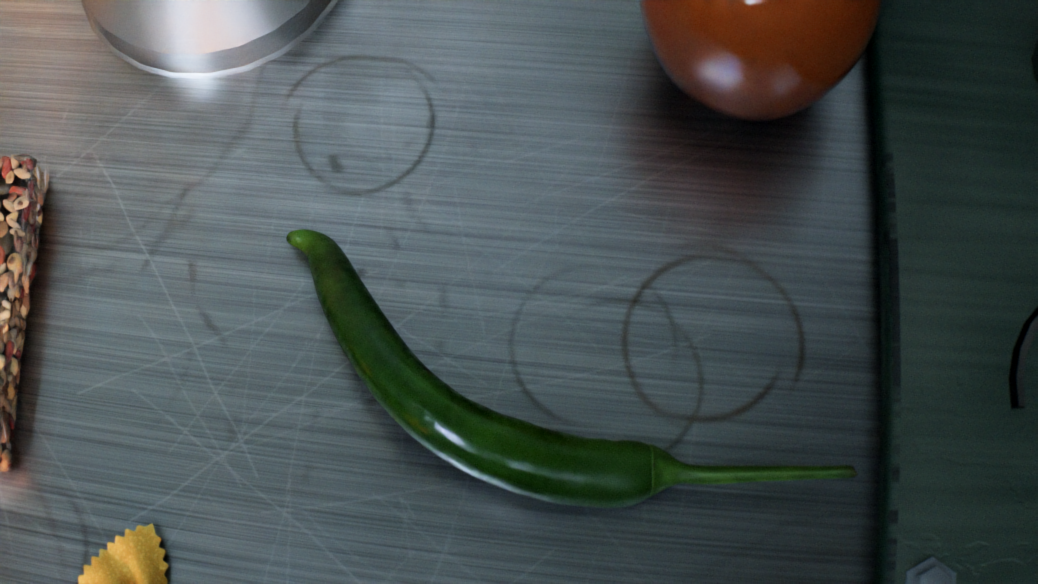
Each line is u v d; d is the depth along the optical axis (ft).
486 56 1.344
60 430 1.255
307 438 1.190
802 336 1.110
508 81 1.323
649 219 1.209
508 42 1.346
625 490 1.036
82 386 1.273
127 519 1.193
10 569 1.195
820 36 1.033
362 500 1.148
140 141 1.398
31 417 1.269
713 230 1.186
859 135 1.190
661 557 1.050
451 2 1.388
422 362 1.199
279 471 1.181
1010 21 1.159
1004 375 0.996
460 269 1.235
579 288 1.194
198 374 1.249
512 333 1.190
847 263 1.131
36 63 1.486
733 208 1.191
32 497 1.227
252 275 1.288
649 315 1.162
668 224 1.201
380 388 1.105
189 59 1.397
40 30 1.509
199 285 1.296
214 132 1.381
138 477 1.212
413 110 1.334
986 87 1.133
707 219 1.193
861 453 1.041
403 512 1.133
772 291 1.140
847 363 1.085
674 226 1.199
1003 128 1.108
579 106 1.288
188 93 1.414
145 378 1.261
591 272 1.199
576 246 1.216
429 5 1.393
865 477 1.030
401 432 1.170
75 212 1.374
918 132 1.133
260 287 1.279
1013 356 1.000
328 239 1.247
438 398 1.077
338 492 1.157
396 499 1.140
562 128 1.281
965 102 1.133
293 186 1.325
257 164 1.349
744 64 1.077
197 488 1.192
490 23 1.363
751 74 1.082
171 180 1.365
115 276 1.325
